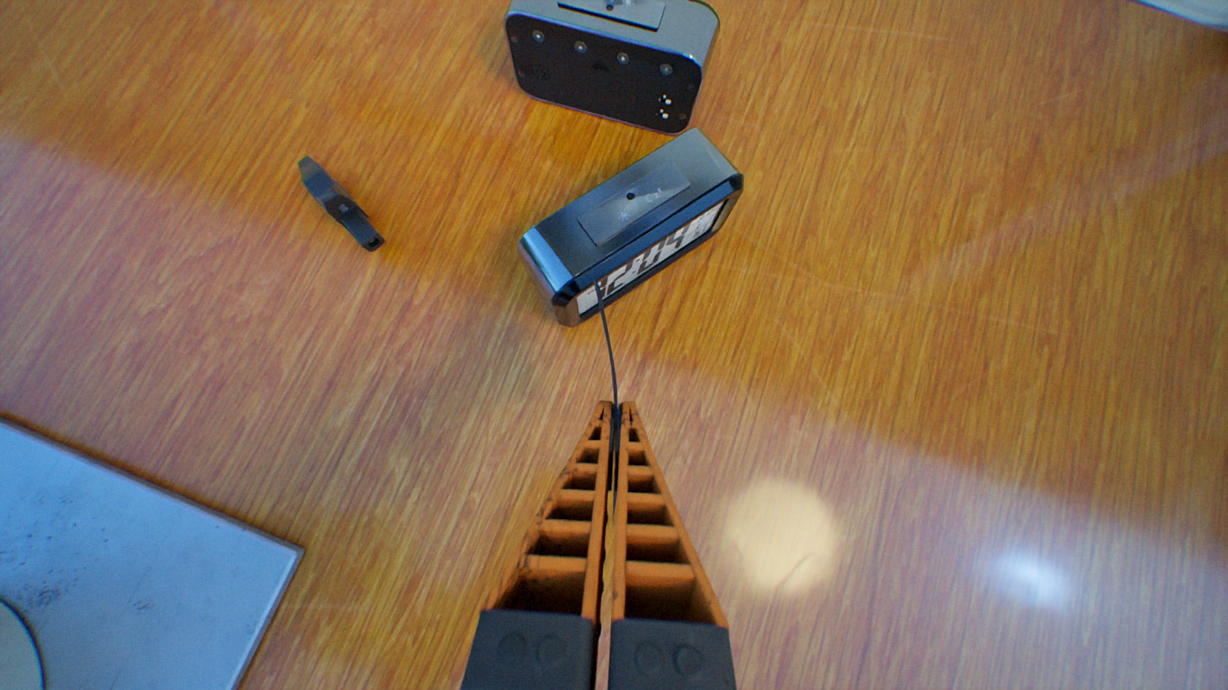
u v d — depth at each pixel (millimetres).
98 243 318
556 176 334
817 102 350
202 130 338
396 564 277
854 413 300
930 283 320
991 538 284
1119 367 308
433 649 267
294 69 350
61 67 348
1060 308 317
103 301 310
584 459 122
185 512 272
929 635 272
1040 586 279
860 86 353
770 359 307
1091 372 308
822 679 267
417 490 286
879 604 275
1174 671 270
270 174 331
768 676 267
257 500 284
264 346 304
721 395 301
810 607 275
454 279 316
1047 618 275
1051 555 283
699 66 274
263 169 332
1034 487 291
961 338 311
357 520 282
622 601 82
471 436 294
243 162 333
